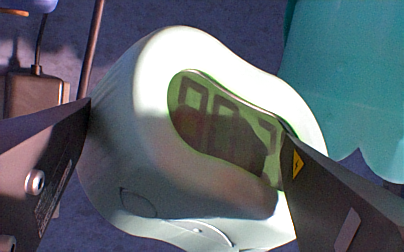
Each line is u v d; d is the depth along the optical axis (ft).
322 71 0.921
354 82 0.869
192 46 0.580
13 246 0.375
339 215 0.446
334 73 0.899
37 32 1.328
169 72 0.548
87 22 1.397
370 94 0.851
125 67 0.532
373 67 0.850
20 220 0.408
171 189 0.512
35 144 0.405
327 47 0.919
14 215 0.392
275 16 1.765
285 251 2.004
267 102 0.632
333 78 0.900
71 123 0.494
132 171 0.519
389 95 0.835
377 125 0.845
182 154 0.515
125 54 0.563
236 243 0.604
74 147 0.523
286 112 0.648
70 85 1.402
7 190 0.367
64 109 0.499
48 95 1.253
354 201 0.423
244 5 1.683
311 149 0.543
